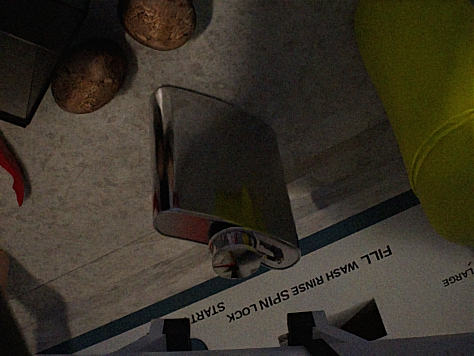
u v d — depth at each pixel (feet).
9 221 1.752
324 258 1.727
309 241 1.756
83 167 1.657
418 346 0.757
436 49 1.194
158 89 1.507
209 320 1.804
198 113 1.484
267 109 1.599
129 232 1.825
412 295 1.612
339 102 1.607
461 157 1.049
